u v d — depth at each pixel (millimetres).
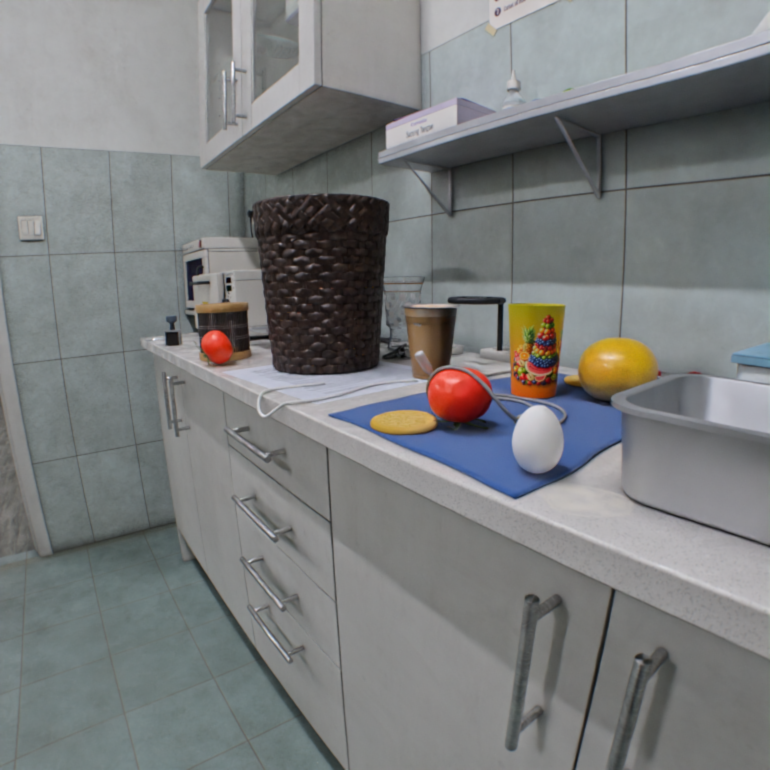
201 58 1485
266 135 1269
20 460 1671
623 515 323
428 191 1139
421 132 914
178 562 1793
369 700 678
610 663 336
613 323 817
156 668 1238
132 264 1832
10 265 1558
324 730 864
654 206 720
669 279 722
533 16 822
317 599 767
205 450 1201
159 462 2035
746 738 257
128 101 1693
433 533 494
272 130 1228
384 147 1245
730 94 550
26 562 1715
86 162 1650
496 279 1017
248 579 1080
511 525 352
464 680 486
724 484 281
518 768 433
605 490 366
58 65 1522
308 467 712
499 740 452
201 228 1976
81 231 1689
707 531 292
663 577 257
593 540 296
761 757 251
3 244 1532
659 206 714
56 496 1783
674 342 732
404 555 543
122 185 1748
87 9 1538
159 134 1792
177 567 1758
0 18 1397
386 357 1024
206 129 1520
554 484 382
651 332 762
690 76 510
